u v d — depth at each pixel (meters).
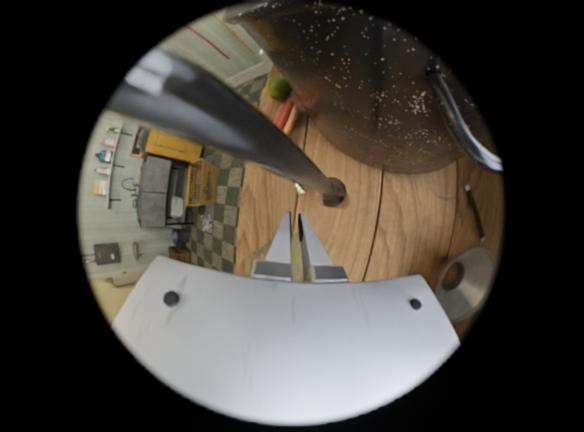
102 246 0.884
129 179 1.286
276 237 0.092
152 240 1.745
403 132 0.086
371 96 0.067
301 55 0.059
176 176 2.039
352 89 0.070
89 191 0.706
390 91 0.054
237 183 1.546
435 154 0.094
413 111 0.059
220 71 1.341
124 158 1.139
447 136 0.061
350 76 0.059
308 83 0.091
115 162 1.019
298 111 0.253
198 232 1.936
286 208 0.282
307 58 0.060
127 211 1.317
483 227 0.112
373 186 0.213
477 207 0.121
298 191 0.252
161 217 1.482
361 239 0.221
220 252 1.687
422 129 0.070
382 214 0.207
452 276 0.140
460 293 0.109
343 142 0.176
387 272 0.199
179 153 1.502
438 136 0.067
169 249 2.010
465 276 0.113
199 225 1.918
